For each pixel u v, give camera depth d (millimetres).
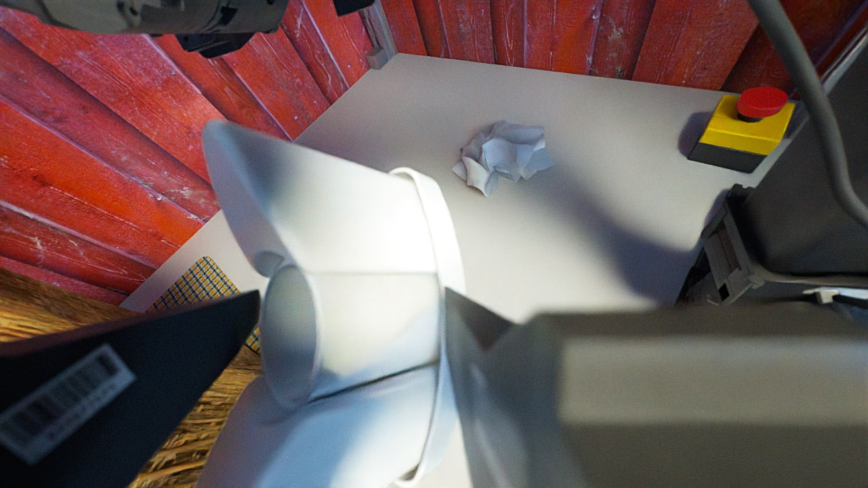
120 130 494
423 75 708
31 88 412
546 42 547
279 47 619
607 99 504
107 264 553
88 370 58
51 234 483
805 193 143
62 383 54
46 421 52
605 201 410
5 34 381
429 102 645
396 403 92
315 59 683
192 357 78
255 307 102
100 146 484
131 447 65
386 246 95
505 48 605
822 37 352
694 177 392
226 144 74
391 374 97
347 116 711
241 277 535
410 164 561
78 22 106
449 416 109
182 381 76
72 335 59
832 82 348
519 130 469
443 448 112
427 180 125
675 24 421
